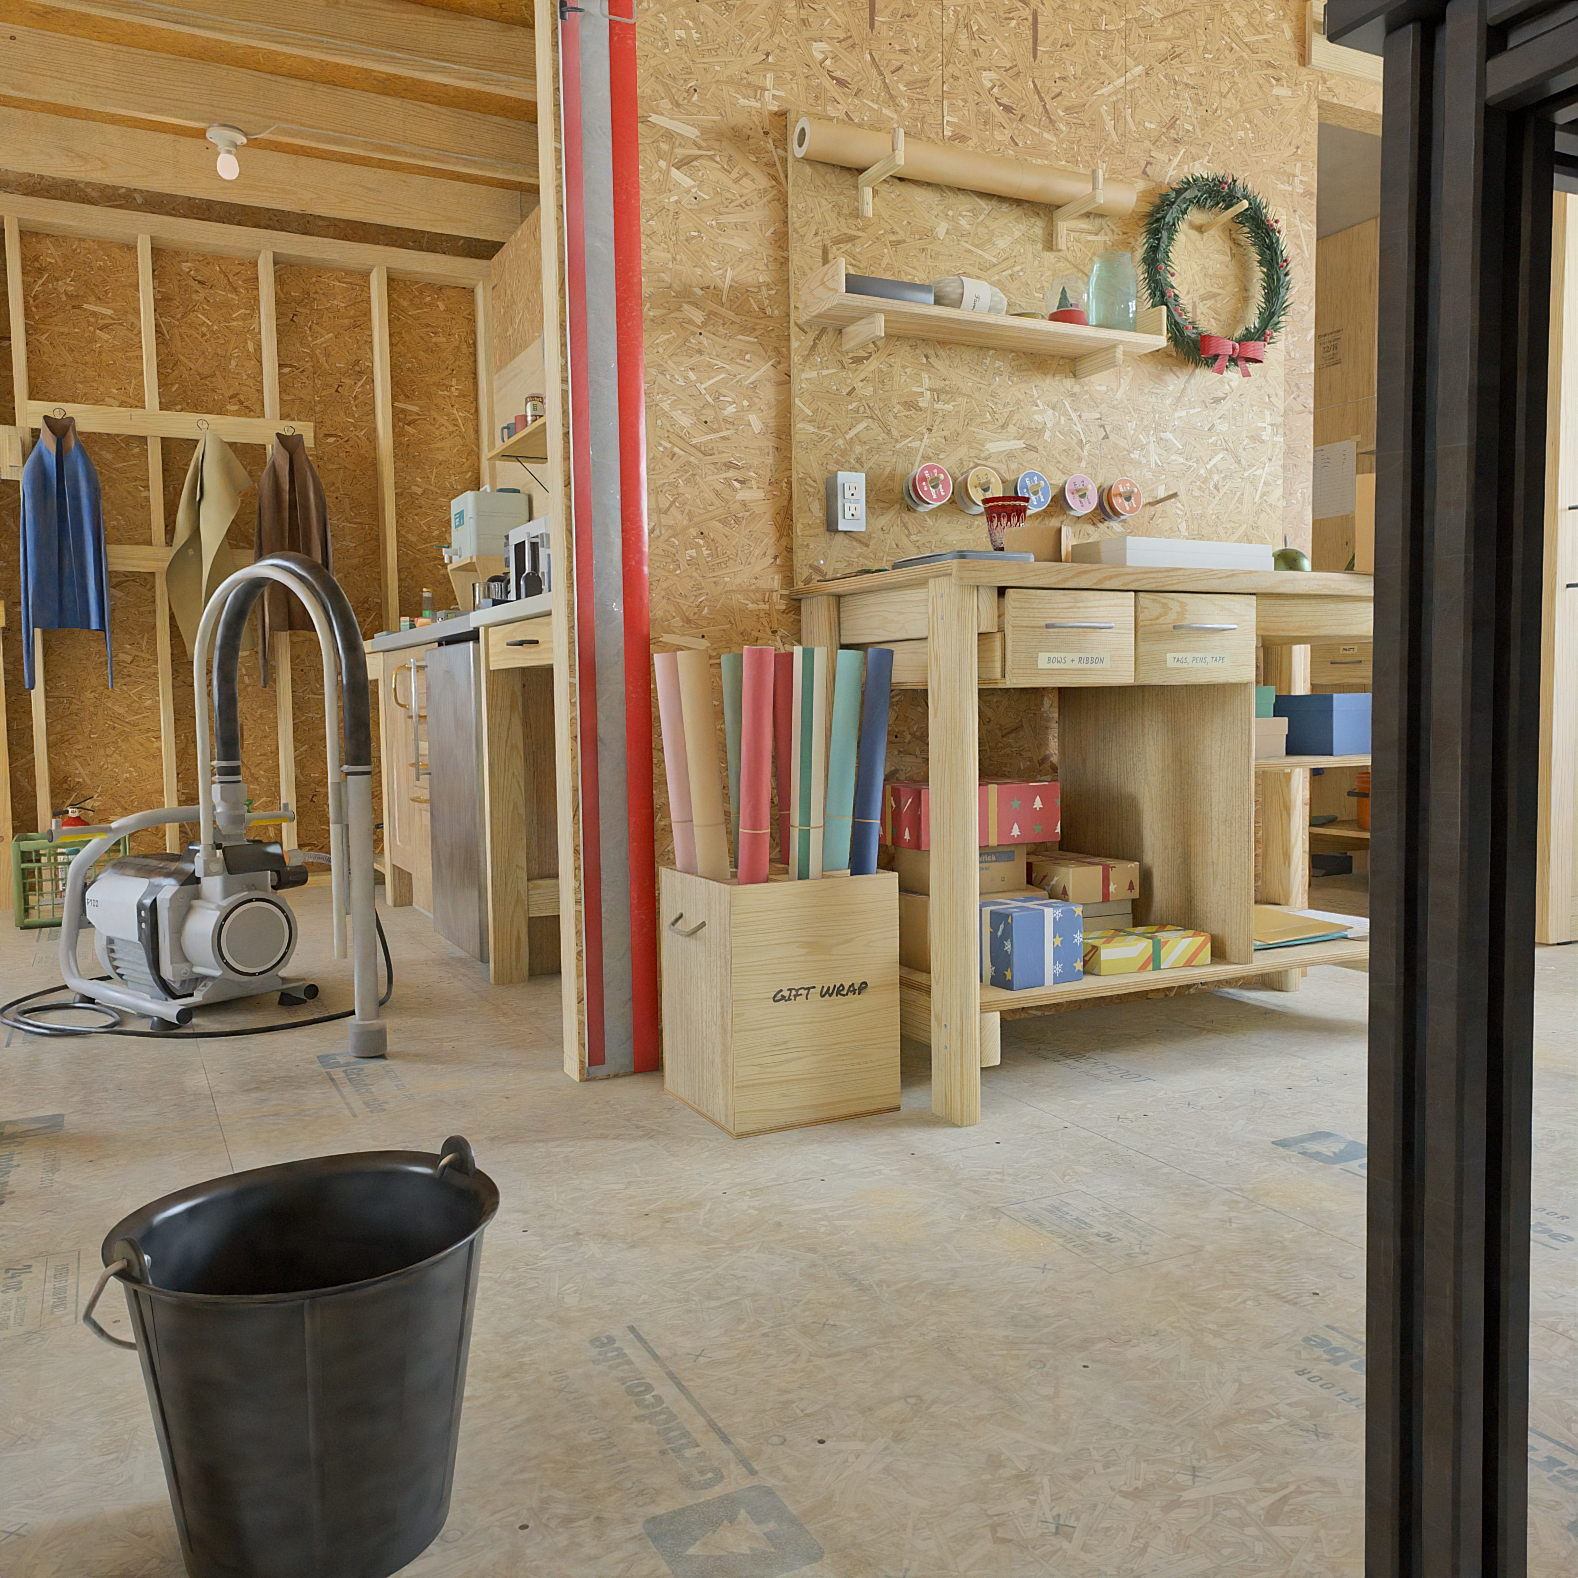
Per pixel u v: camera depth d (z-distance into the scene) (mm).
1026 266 2757
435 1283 1055
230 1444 1009
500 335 5275
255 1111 2307
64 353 4829
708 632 2506
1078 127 2826
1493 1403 370
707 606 2503
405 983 3342
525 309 4961
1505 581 356
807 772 2141
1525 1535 374
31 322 4779
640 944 2473
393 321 5328
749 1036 2115
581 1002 2431
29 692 4832
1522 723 357
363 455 5302
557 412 2378
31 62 3873
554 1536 1121
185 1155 2088
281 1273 1237
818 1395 1338
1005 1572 1067
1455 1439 360
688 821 2292
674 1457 1231
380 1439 1041
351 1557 1046
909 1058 2574
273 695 5197
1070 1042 2675
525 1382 1374
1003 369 2744
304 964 3610
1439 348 350
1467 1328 359
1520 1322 369
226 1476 1016
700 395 2475
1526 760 358
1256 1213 1788
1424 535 363
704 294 2469
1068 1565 1074
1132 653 2242
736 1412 1309
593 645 2403
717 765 2211
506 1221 1798
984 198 2703
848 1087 2201
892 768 2701
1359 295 5083
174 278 4974
